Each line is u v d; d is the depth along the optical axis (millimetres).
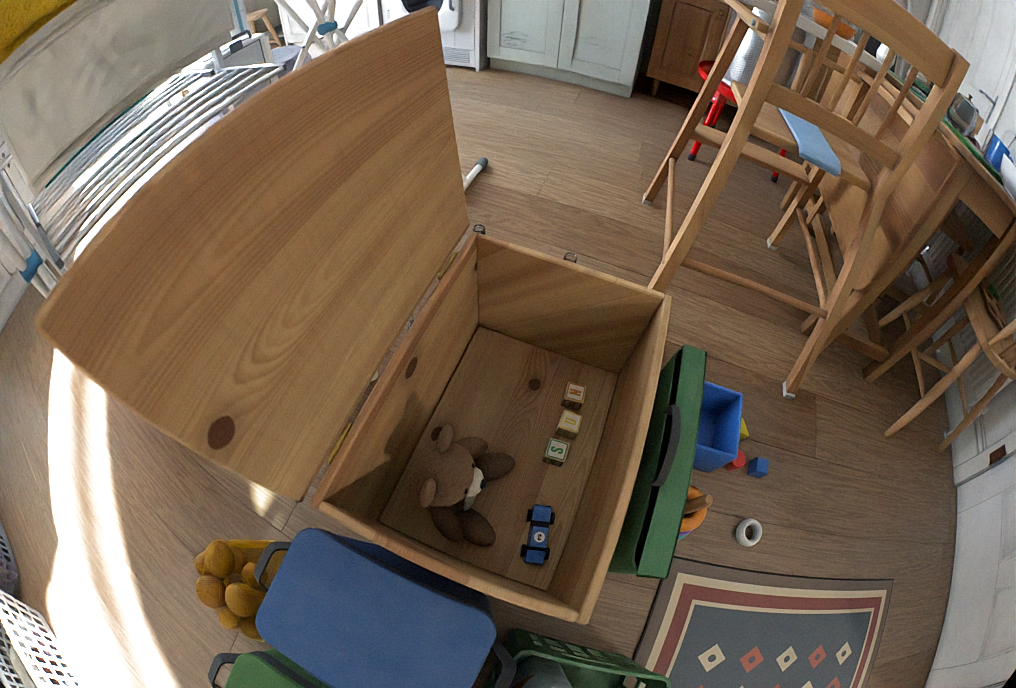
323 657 297
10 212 314
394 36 345
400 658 311
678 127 1626
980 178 319
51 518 448
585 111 1637
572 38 1596
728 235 1186
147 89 505
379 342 499
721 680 442
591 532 481
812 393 841
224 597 439
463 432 742
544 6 1516
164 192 184
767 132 569
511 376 818
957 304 513
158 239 189
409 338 548
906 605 409
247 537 605
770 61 444
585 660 398
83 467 586
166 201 188
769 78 469
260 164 257
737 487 710
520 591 392
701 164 1441
